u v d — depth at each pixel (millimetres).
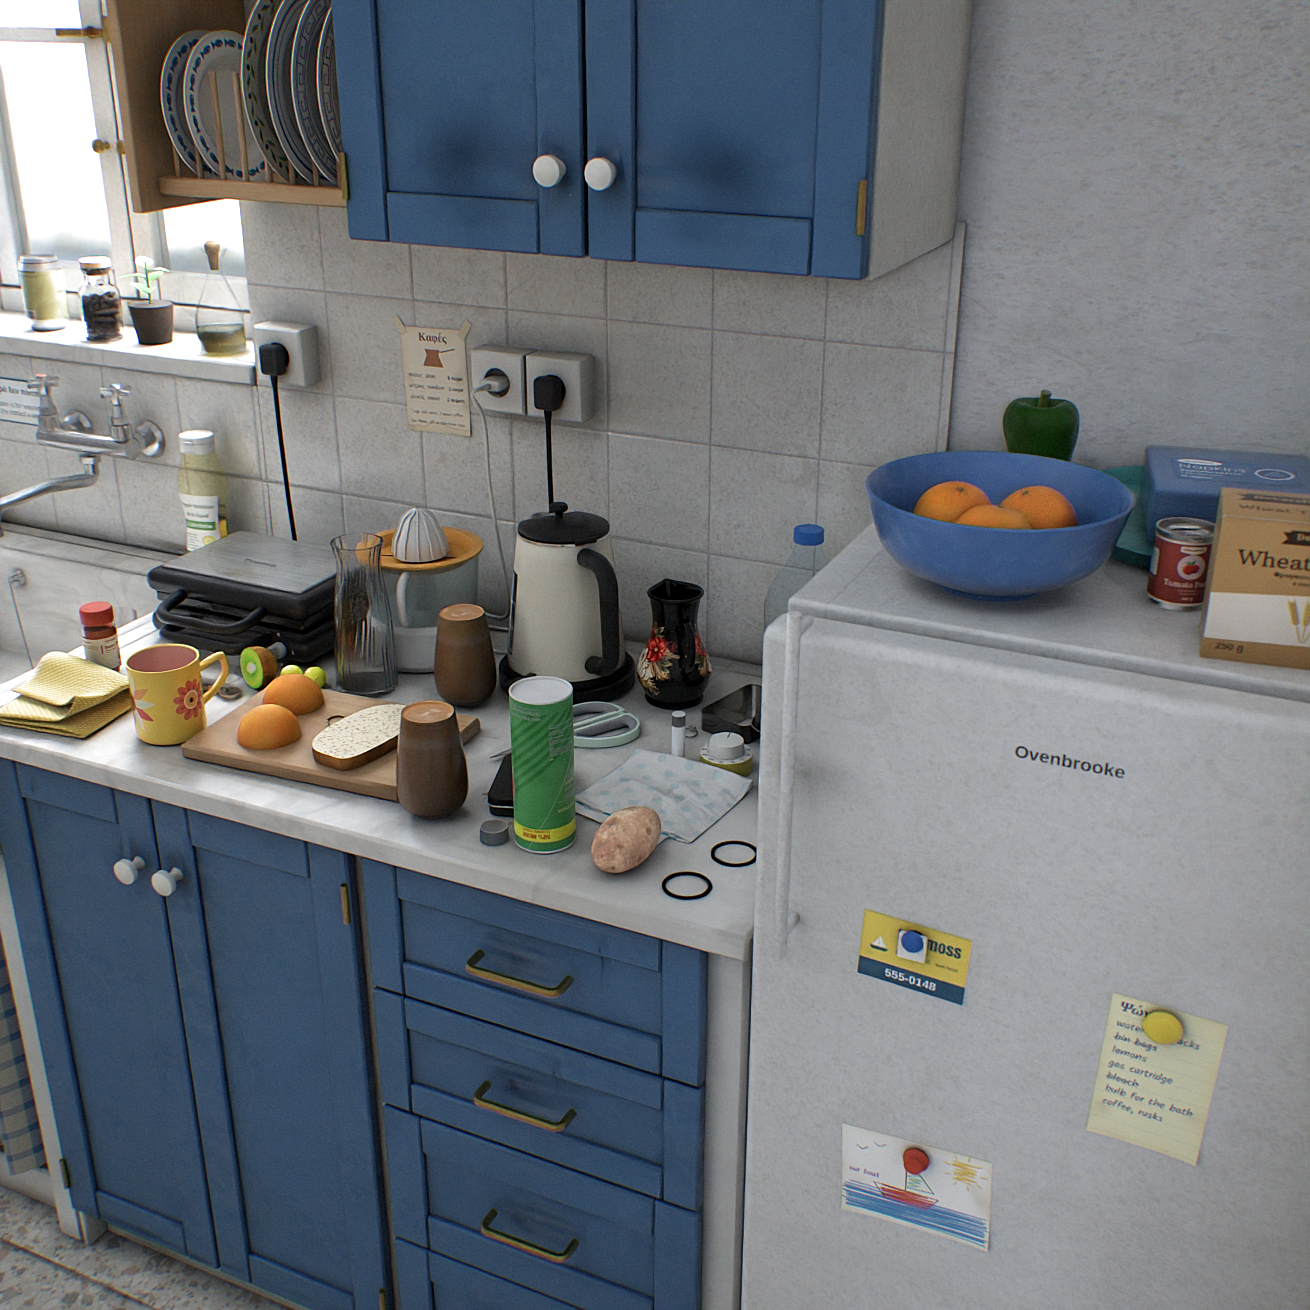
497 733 1885
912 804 1326
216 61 1926
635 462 2044
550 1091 1706
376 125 1662
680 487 2028
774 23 1443
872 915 1386
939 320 1796
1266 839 1198
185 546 2465
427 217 1676
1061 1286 1447
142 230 2450
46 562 2452
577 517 1953
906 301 1804
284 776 1771
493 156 1622
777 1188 1560
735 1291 1717
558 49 1539
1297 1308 1342
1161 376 1718
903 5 1447
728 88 1485
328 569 2107
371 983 1791
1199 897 1241
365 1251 1952
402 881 1677
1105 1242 1406
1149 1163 1354
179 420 2372
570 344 2022
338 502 2293
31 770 1891
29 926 2013
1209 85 1591
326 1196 1957
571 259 1976
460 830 1668
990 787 1287
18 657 2531
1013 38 1657
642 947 1560
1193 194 1635
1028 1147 1405
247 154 1991
